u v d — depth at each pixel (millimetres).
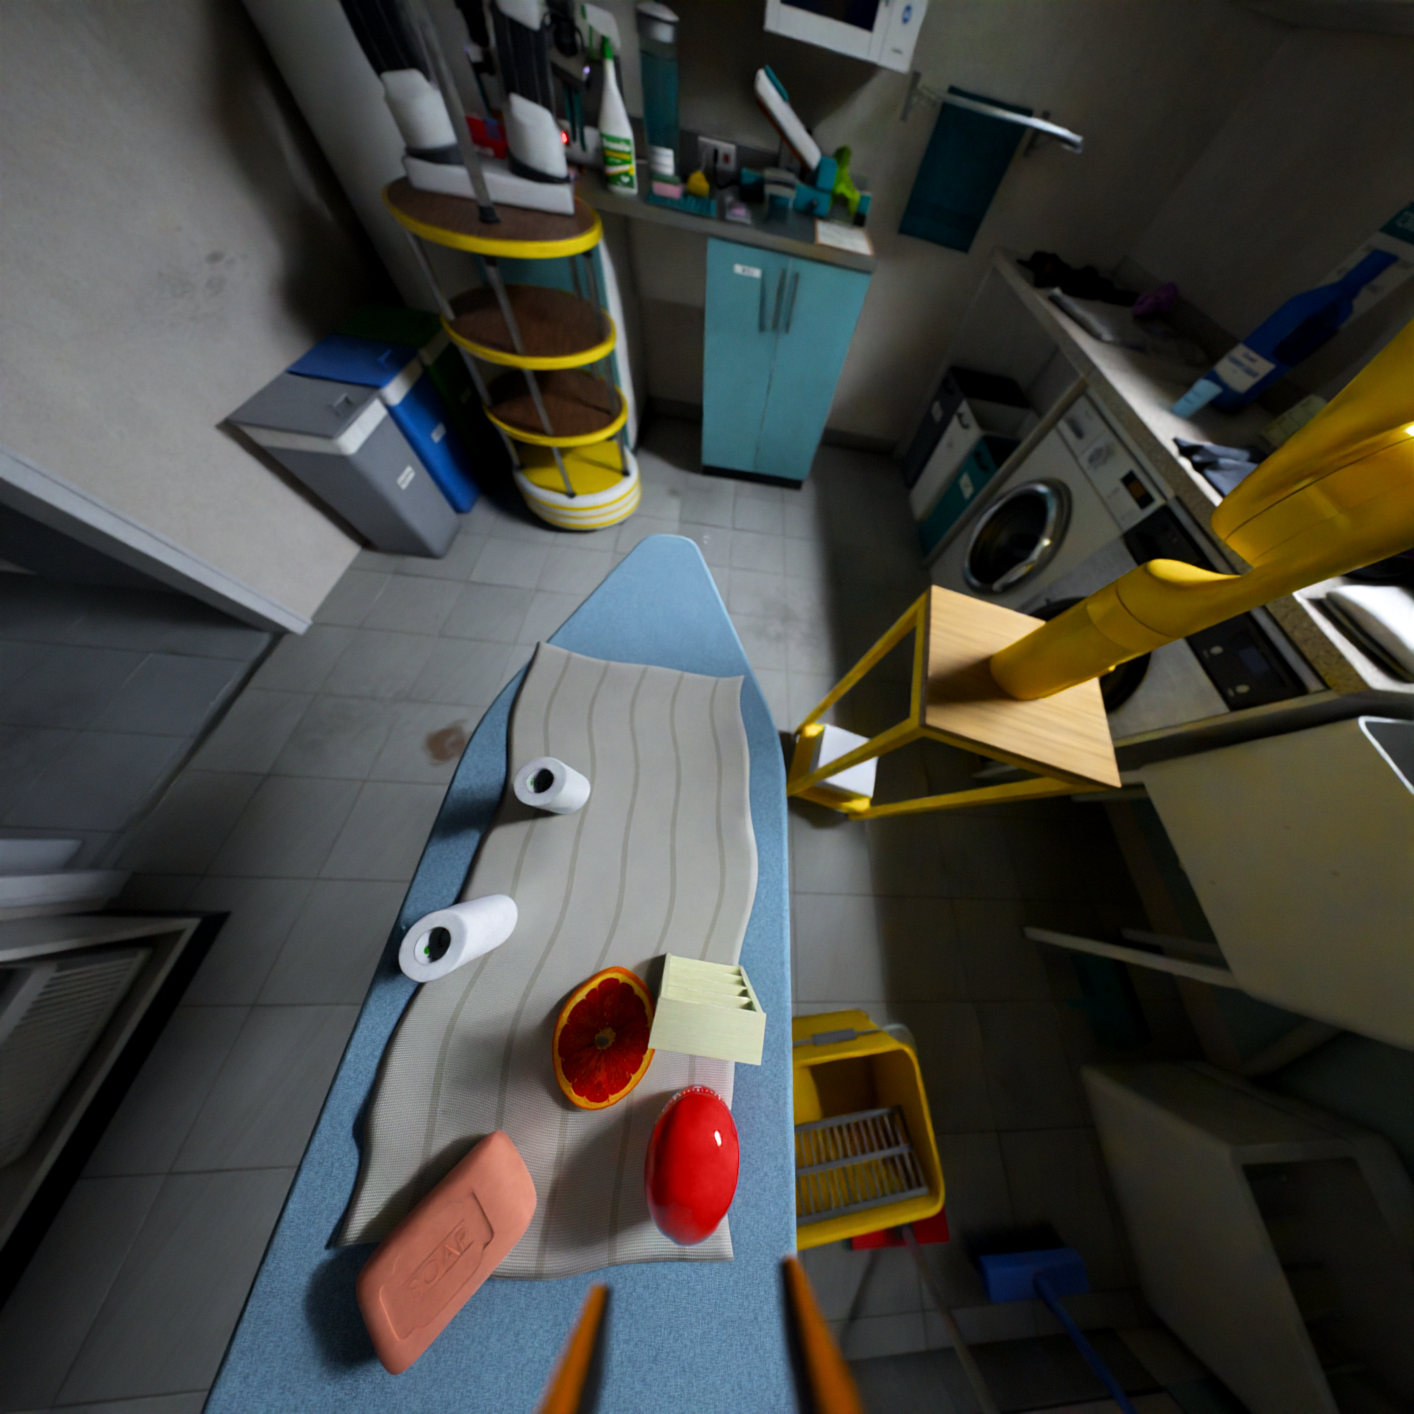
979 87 1195
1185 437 892
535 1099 257
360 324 1267
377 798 1077
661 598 472
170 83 882
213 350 995
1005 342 1767
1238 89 1180
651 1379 214
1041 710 502
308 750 1108
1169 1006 1134
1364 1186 755
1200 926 1118
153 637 1190
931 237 1409
